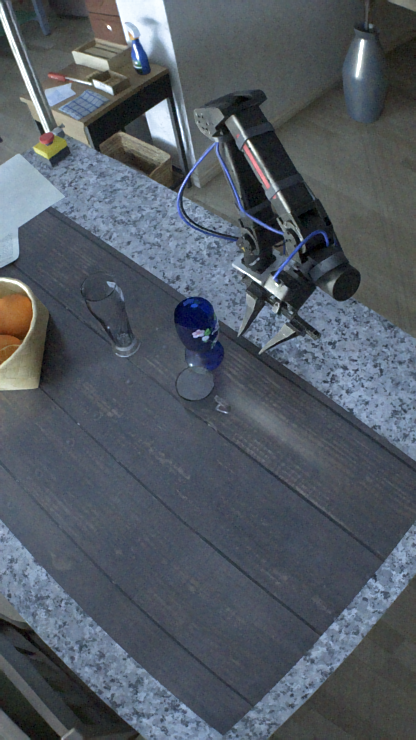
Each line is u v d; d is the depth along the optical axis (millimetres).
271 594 892
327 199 2327
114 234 1281
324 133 2529
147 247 1250
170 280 1200
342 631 850
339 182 2366
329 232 889
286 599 885
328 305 1125
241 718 802
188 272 1204
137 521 976
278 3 1970
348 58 2233
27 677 795
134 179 1359
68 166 1421
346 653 832
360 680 1499
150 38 1810
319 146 2488
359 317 1104
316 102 2652
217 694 826
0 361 1073
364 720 1435
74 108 1801
